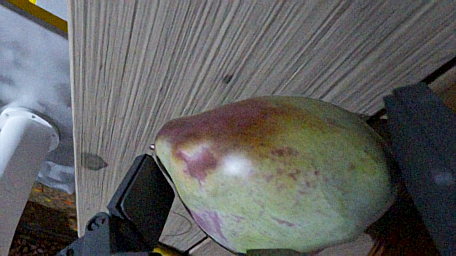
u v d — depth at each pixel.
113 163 0.189
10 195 0.377
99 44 0.113
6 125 0.452
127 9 0.098
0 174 0.382
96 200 0.251
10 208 0.373
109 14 0.101
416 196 0.066
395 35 0.086
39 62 0.358
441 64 0.090
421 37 0.085
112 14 0.101
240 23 0.093
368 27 0.086
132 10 0.098
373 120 0.117
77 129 0.166
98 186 0.225
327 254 0.232
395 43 0.088
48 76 0.375
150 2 0.094
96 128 0.161
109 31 0.107
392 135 0.073
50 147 0.514
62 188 0.685
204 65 0.110
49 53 0.342
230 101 0.122
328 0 0.082
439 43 0.085
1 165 0.391
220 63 0.108
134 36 0.106
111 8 0.099
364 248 0.208
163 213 0.122
